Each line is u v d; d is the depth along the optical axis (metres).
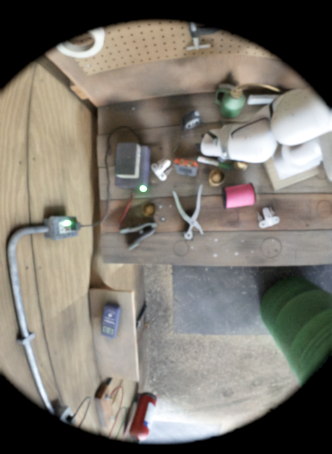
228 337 1.651
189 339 1.719
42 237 0.532
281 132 0.285
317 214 0.639
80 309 0.715
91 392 0.737
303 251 0.661
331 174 0.387
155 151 0.724
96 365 0.806
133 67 0.529
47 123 0.536
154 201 0.744
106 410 0.779
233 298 1.607
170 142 0.711
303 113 0.242
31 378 0.435
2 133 0.383
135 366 0.776
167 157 0.718
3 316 0.386
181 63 0.516
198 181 0.707
